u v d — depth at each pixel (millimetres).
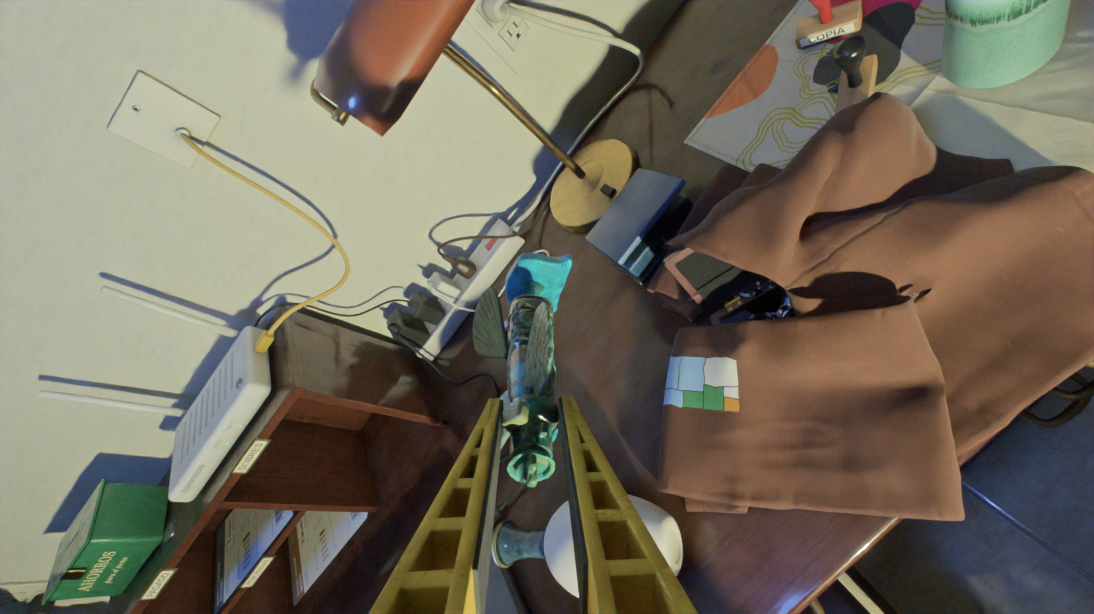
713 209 413
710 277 437
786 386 390
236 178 538
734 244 386
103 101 450
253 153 533
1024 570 781
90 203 487
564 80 670
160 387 628
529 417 152
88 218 493
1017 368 314
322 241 627
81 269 514
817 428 370
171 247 544
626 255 474
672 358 460
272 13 475
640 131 630
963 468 767
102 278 528
